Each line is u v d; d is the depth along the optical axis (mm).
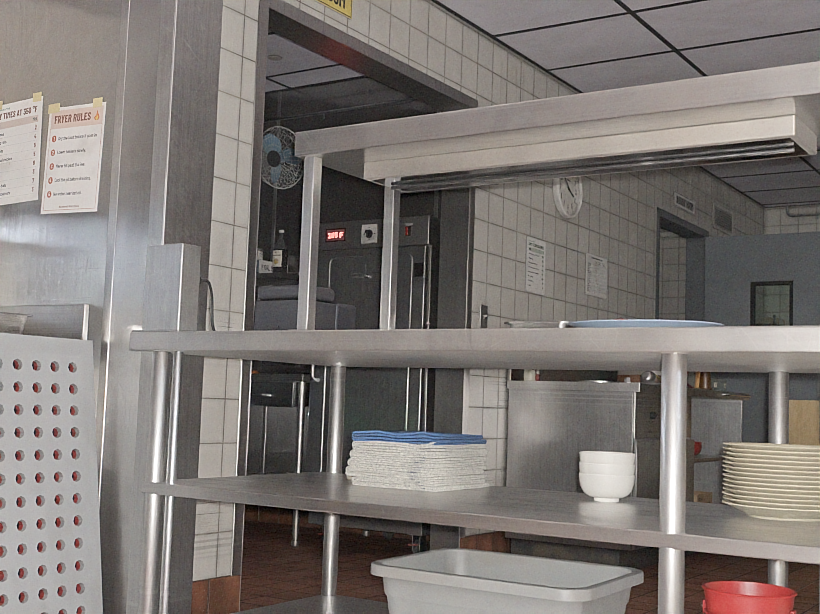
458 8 5049
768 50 5475
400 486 2368
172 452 2306
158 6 2664
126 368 2603
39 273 2813
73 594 2449
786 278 7813
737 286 8000
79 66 2805
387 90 6557
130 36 2710
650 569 5312
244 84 3875
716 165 8045
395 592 2254
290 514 6642
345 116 6713
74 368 2566
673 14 5030
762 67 5743
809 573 5368
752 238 7974
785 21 5066
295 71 6599
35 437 2433
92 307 2690
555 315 5985
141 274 2607
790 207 9476
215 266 3731
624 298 6829
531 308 5741
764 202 9379
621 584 2181
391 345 1976
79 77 2801
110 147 2711
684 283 9930
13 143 2920
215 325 3725
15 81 2945
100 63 2762
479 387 5257
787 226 9475
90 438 2567
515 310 5587
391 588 2260
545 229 5901
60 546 2457
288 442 6712
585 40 5423
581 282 6285
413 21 4824
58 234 2786
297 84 6877
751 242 7975
